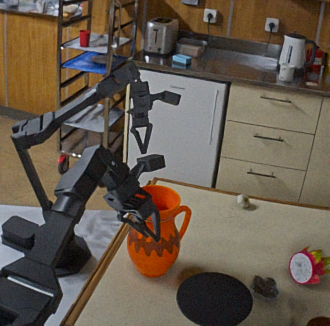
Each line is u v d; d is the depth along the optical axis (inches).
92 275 37.84
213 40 111.94
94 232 50.23
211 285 34.66
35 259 21.92
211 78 90.40
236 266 41.80
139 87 40.79
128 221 31.32
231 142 94.26
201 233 46.92
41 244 22.82
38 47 123.21
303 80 92.91
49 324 34.42
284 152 92.56
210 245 44.92
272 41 110.04
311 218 51.82
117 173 29.24
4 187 93.97
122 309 33.85
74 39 103.53
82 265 43.48
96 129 102.53
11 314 18.08
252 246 45.42
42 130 38.50
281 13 107.93
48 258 22.10
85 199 26.13
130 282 37.53
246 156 94.42
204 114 93.62
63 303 37.61
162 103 94.84
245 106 91.68
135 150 99.06
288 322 34.21
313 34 107.65
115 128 124.58
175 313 34.31
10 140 117.22
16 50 125.02
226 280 35.50
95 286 36.17
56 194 26.86
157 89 94.27
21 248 43.99
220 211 51.77
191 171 97.65
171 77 92.99
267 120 91.52
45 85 125.82
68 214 24.75
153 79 93.88
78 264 43.51
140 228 28.87
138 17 115.13
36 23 121.46
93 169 27.71
